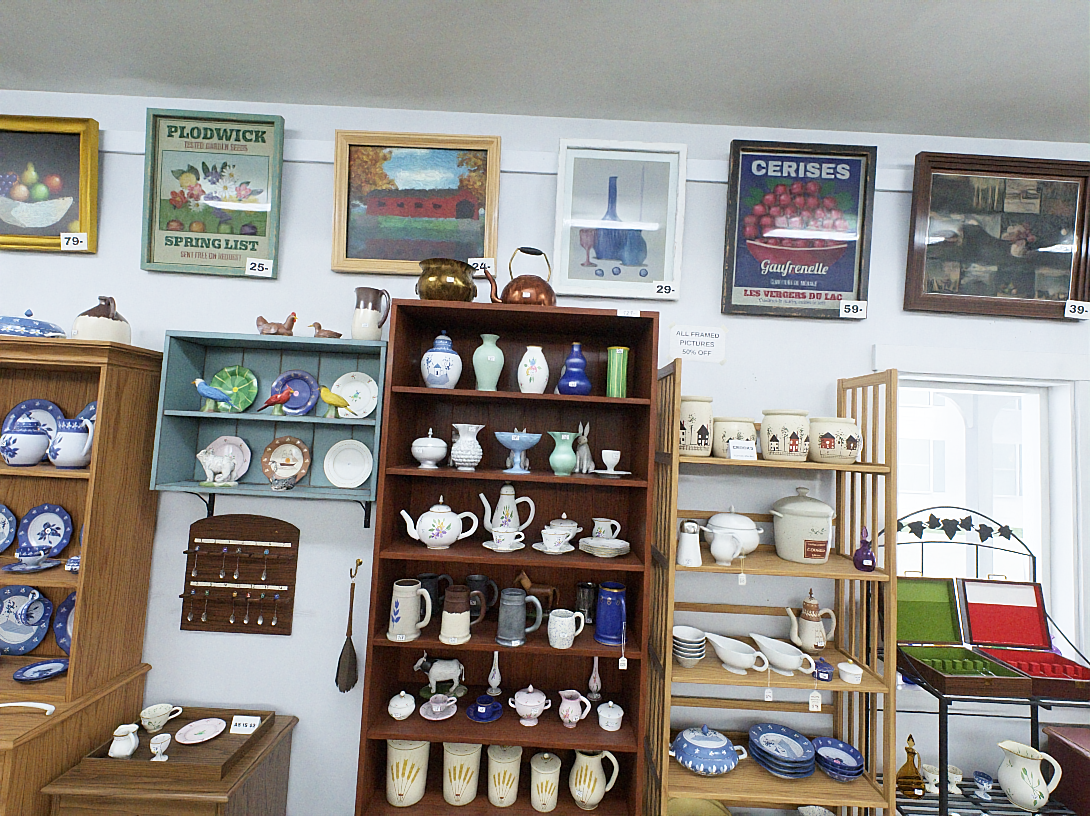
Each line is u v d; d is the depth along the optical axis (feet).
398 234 6.227
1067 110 5.828
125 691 5.610
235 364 6.161
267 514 6.084
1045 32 4.784
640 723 4.821
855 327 6.248
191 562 6.003
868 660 5.684
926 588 5.637
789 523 5.433
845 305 6.126
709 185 6.364
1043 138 6.355
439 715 5.147
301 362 6.164
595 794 5.032
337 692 5.949
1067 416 6.215
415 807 5.001
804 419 5.350
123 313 6.243
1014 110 5.873
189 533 6.026
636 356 5.982
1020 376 6.135
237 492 5.481
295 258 6.293
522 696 5.122
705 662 5.320
